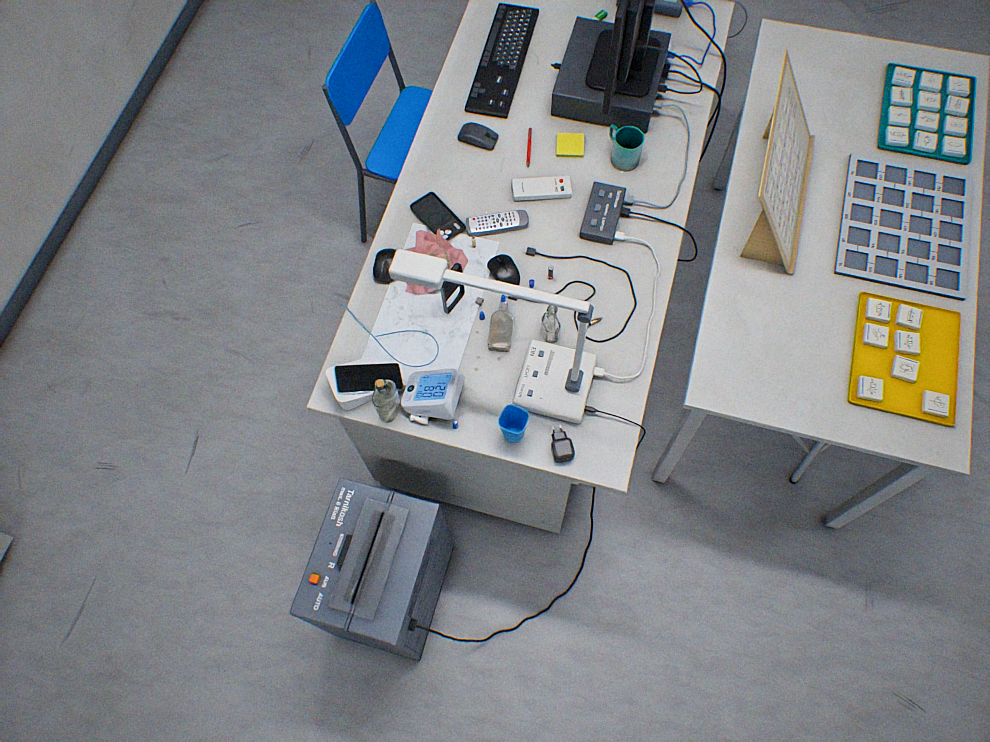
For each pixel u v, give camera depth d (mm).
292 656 2454
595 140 2285
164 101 3391
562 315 2056
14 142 2781
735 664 2403
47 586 2568
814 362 1978
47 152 2939
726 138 3213
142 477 2707
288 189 3182
